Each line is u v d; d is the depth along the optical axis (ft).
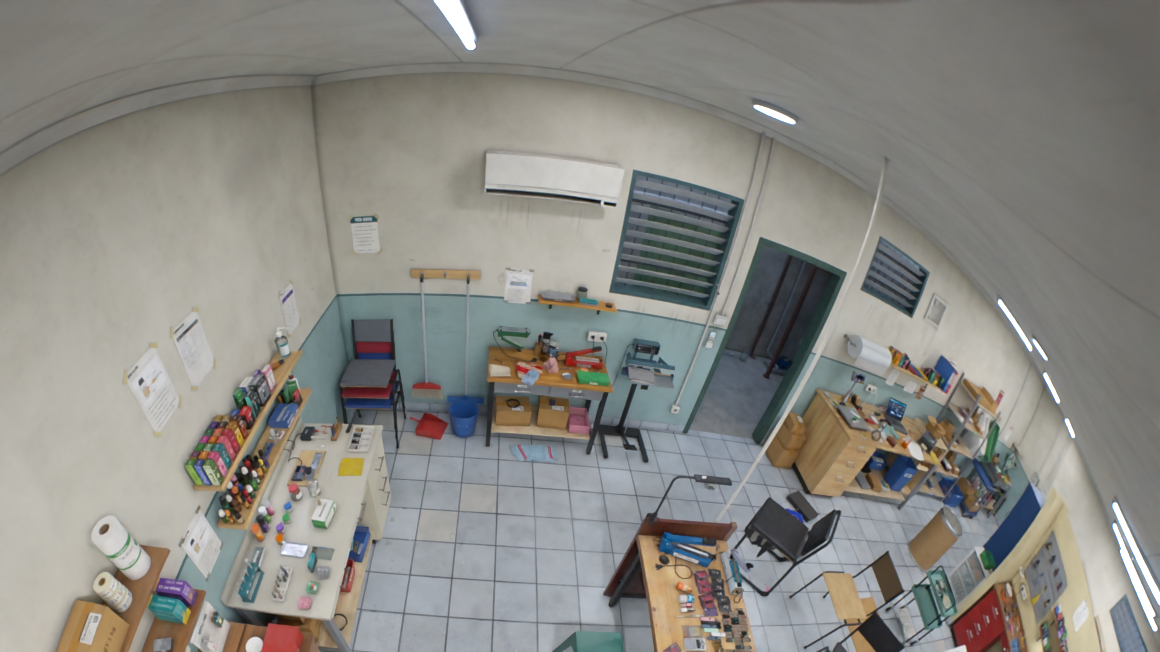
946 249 5.380
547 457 12.400
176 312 4.653
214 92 3.551
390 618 9.383
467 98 6.533
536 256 9.499
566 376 10.865
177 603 4.632
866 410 10.782
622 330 10.870
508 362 11.188
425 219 8.912
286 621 7.950
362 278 10.198
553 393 11.021
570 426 12.475
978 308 6.148
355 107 6.664
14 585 2.578
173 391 4.912
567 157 7.402
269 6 1.173
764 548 9.205
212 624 5.709
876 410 10.900
